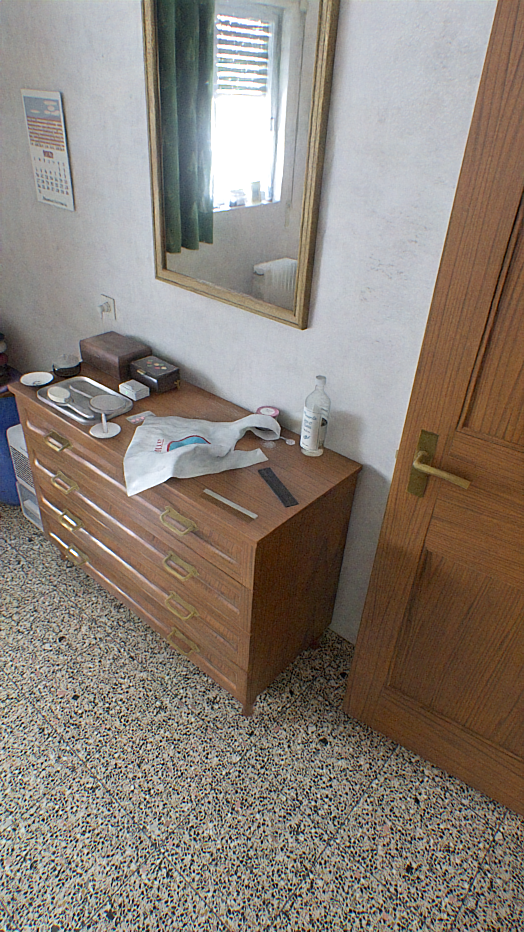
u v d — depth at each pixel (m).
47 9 1.759
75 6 1.678
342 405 1.601
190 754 1.705
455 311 1.085
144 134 1.695
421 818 1.590
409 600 1.478
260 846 1.509
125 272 2.014
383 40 1.159
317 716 1.831
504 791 1.595
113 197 1.899
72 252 2.181
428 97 1.145
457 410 1.172
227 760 1.696
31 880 1.418
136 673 1.926
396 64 1.161
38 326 2.588
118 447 1.623
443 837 1.552
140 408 1.822
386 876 1.467
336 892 1.432
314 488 1.509
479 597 1.361
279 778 1.660
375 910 1.405
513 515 1.207
